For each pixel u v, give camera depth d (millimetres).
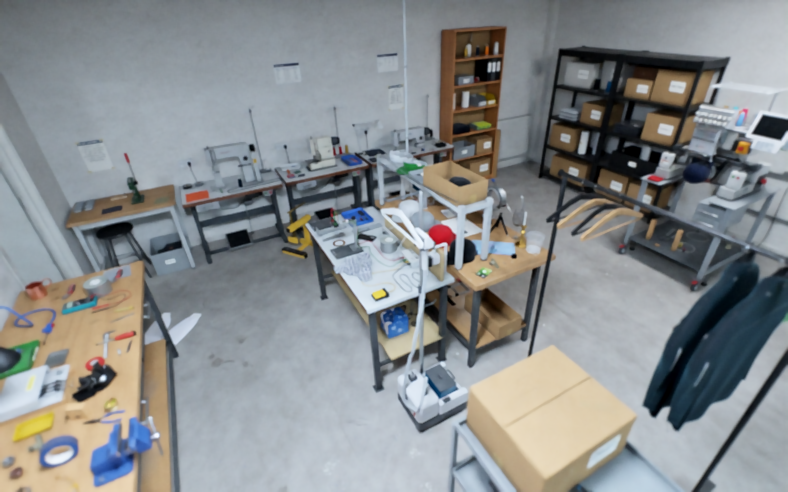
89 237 4173
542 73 6017
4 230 3246
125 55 3653
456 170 2750
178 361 3168
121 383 1876
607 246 4396
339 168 4649
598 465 1482
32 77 3424
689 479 2266
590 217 1911
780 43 3682
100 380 1834
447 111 5354
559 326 3355
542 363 1651
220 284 4040
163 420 2488
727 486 2227
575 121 5374
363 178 5424
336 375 2993
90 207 3845
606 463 1525
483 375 2945
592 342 3187
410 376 2591
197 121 4169
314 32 4321
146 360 2924
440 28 4987
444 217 3310
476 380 2908
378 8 4526
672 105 4238
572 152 5550
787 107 3759
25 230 3314
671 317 3400
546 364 1646
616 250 4321
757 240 4258
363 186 5481
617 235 4589
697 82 3939
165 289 3999
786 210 3974
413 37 4873
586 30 5317
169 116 4030
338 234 3207
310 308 3669
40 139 3632
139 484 1614
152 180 4215
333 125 4889
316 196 4973
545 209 5215
